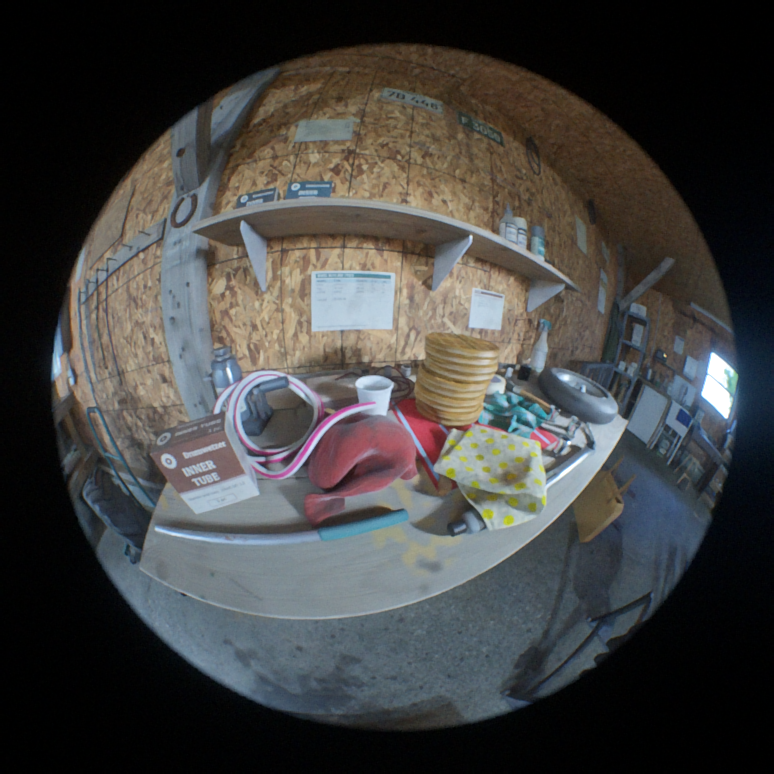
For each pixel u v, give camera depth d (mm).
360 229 463
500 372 784
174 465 131
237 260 420
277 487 256
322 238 489
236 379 327
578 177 432
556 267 792
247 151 193
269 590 113
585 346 1255
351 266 563
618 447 1406
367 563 175
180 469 138
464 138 351
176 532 105
